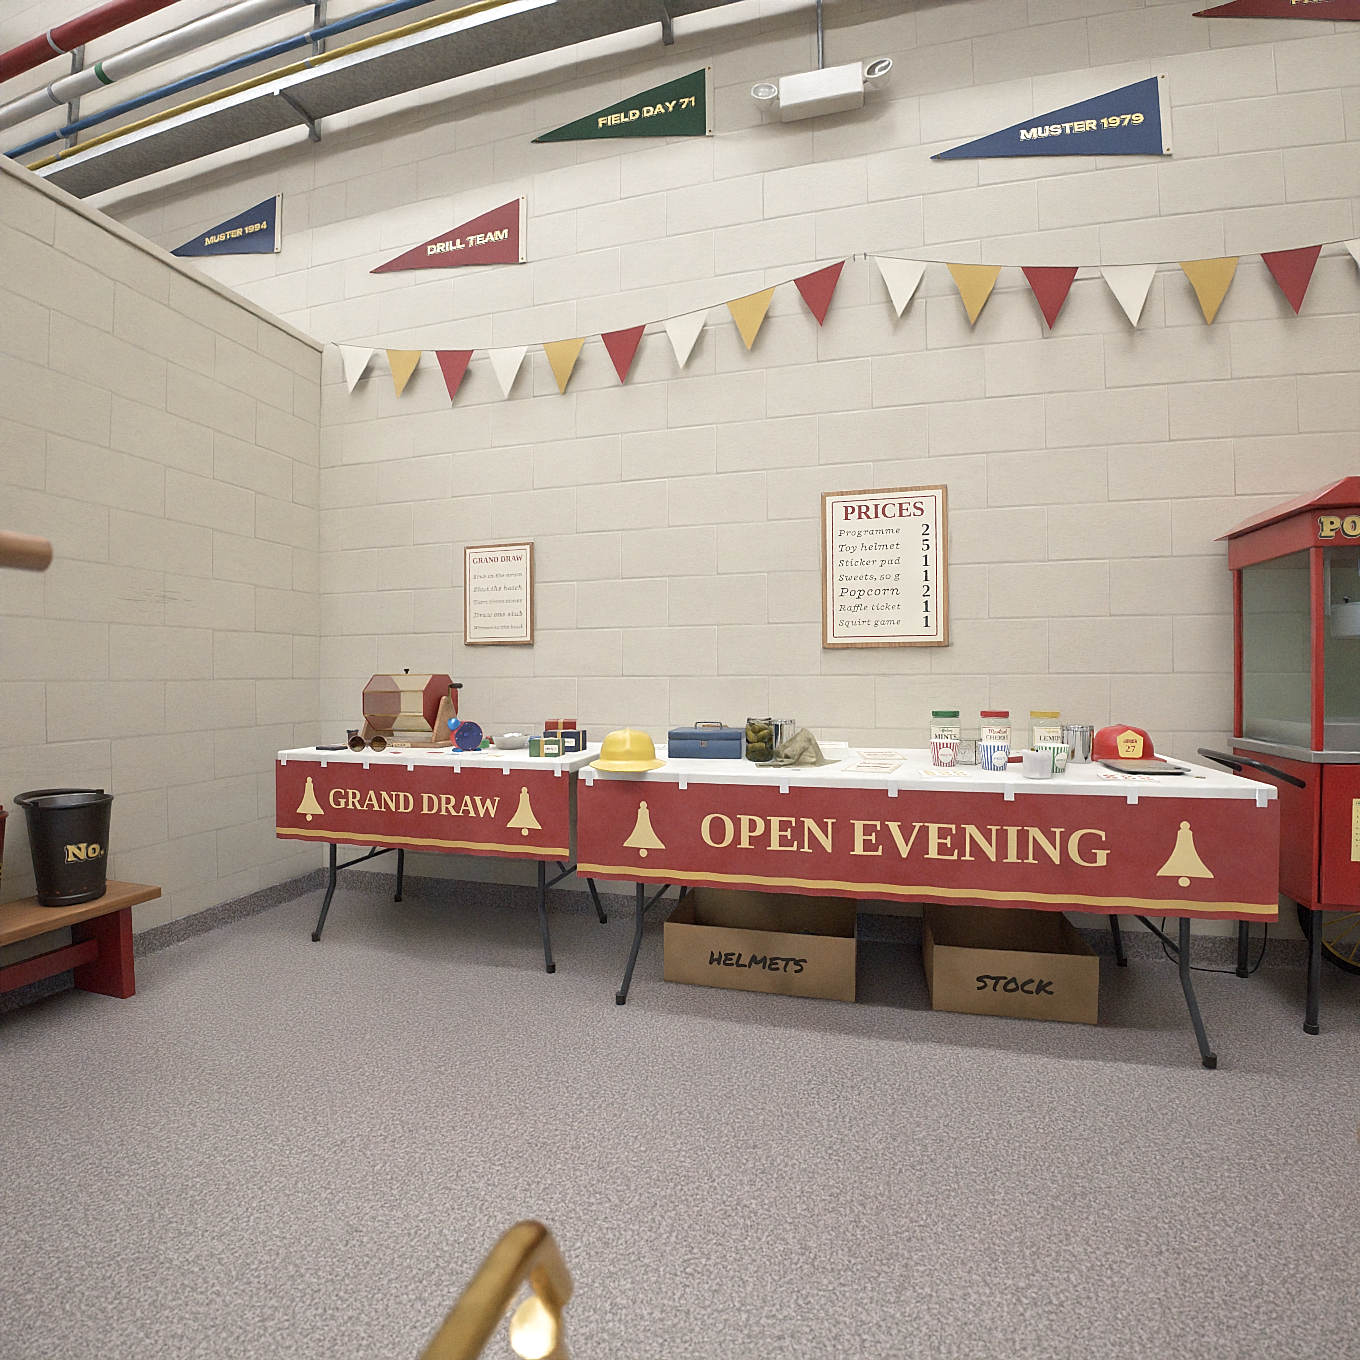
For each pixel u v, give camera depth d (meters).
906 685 2.527
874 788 1.825
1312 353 2.167
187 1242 1.142
